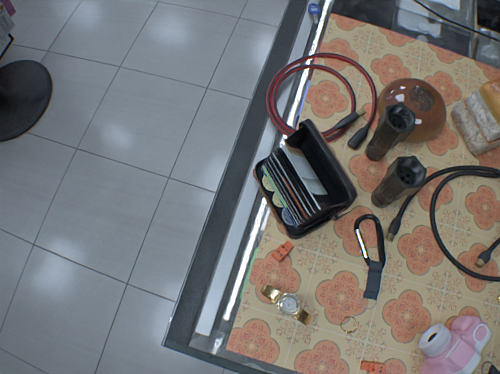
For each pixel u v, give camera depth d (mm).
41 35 1739
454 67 518
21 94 1581
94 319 1301
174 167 1491
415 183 369
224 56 1665
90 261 1371
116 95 1605
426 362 371
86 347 1267
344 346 397
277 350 396
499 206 447
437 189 448
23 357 1247
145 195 1455
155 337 1283
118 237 1401
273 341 400
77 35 1728
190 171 1485
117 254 1380
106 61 1668
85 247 1388
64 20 1767
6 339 1267
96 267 1363
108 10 1778
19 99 1572
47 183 1474
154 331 1290
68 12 1785
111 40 1710
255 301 414
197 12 1758
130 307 1317
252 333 403
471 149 464
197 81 1622
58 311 1308
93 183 1472
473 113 437
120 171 1488
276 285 420
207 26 1726
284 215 436
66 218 1425
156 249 1386
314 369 389
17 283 1340
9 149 1528
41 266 1363
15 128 1531
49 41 1723
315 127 387
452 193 453
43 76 1619
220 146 1519
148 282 1346
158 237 1401
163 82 1622
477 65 520
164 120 1560
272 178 430
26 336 1274
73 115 1576
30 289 1333
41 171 1492
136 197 1452
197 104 1583
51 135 1546
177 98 1594
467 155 470
